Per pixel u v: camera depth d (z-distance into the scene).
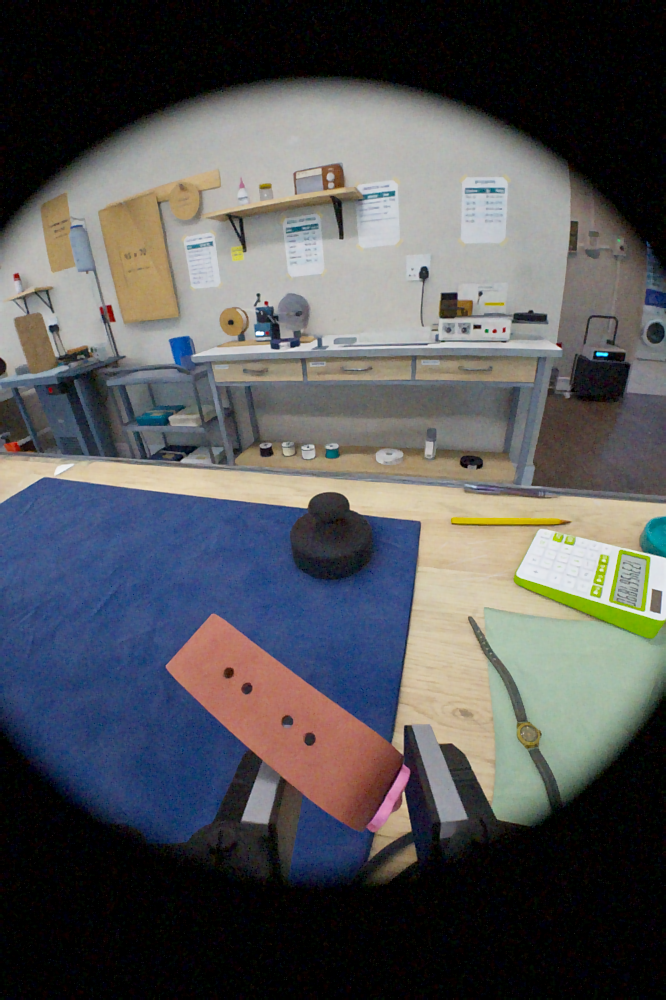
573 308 3.260
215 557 0.432
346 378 1.657
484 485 0.518
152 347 2.368
